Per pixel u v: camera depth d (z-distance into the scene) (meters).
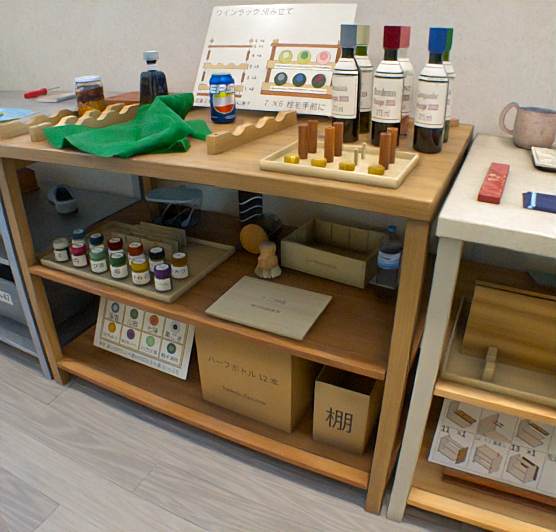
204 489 1.168
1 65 1.887
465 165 0.942
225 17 1.288
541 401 0.811
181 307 1.114
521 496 1.003
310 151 0.913
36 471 1.196
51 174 2.025
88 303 1.749
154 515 1.096
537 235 0.652
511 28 1.076
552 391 0.835
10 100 1.630
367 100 1.045
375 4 1.190
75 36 1.653
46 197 1.801
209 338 1.197
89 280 1.226
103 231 1.490
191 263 1.295
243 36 1.262
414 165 0.844
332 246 1.369
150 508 1.114
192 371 1.426
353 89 0.956
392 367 0.889
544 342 0.854
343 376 1.347
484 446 1.045
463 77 1.175
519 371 0.889
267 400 1.194
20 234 1.249
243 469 1.226
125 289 1.178
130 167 0.933
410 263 0.784
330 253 1.182
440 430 1.086
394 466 1.225
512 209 0.731
